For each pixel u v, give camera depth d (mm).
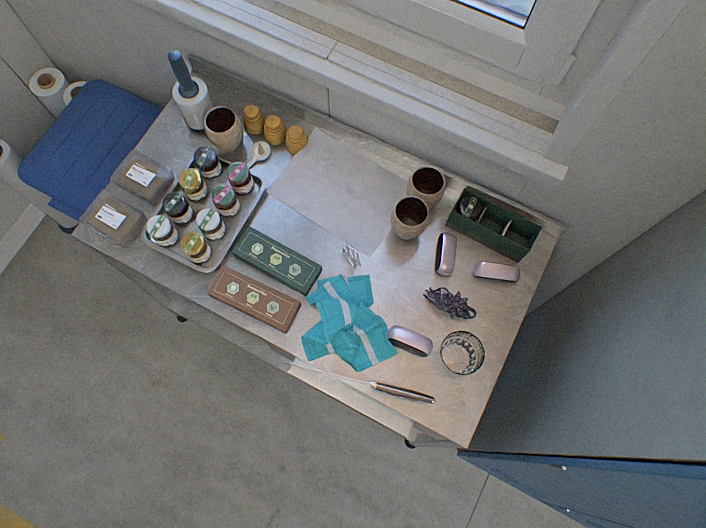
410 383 1138
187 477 1886
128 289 2104
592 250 1253
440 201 1270
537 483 1347
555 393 1133
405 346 1132
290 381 1987
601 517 1311
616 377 883
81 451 1916
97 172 1594
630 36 732
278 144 1322
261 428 1936
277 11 1151
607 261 1227
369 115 1217
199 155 1226
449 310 1150
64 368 2009
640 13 707
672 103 796
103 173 1593
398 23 1069
